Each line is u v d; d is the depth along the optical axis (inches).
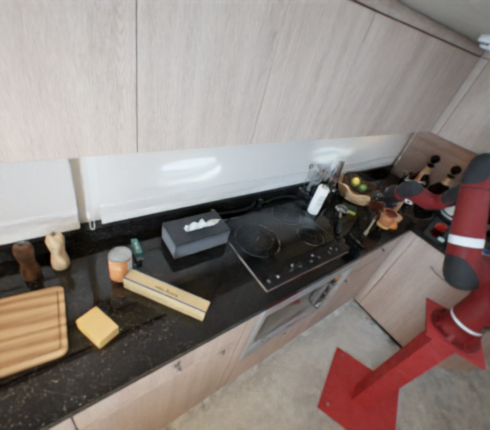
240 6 26.12
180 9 23.45
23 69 20.12
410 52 46.78
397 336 81.92
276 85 34.58
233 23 26.74
